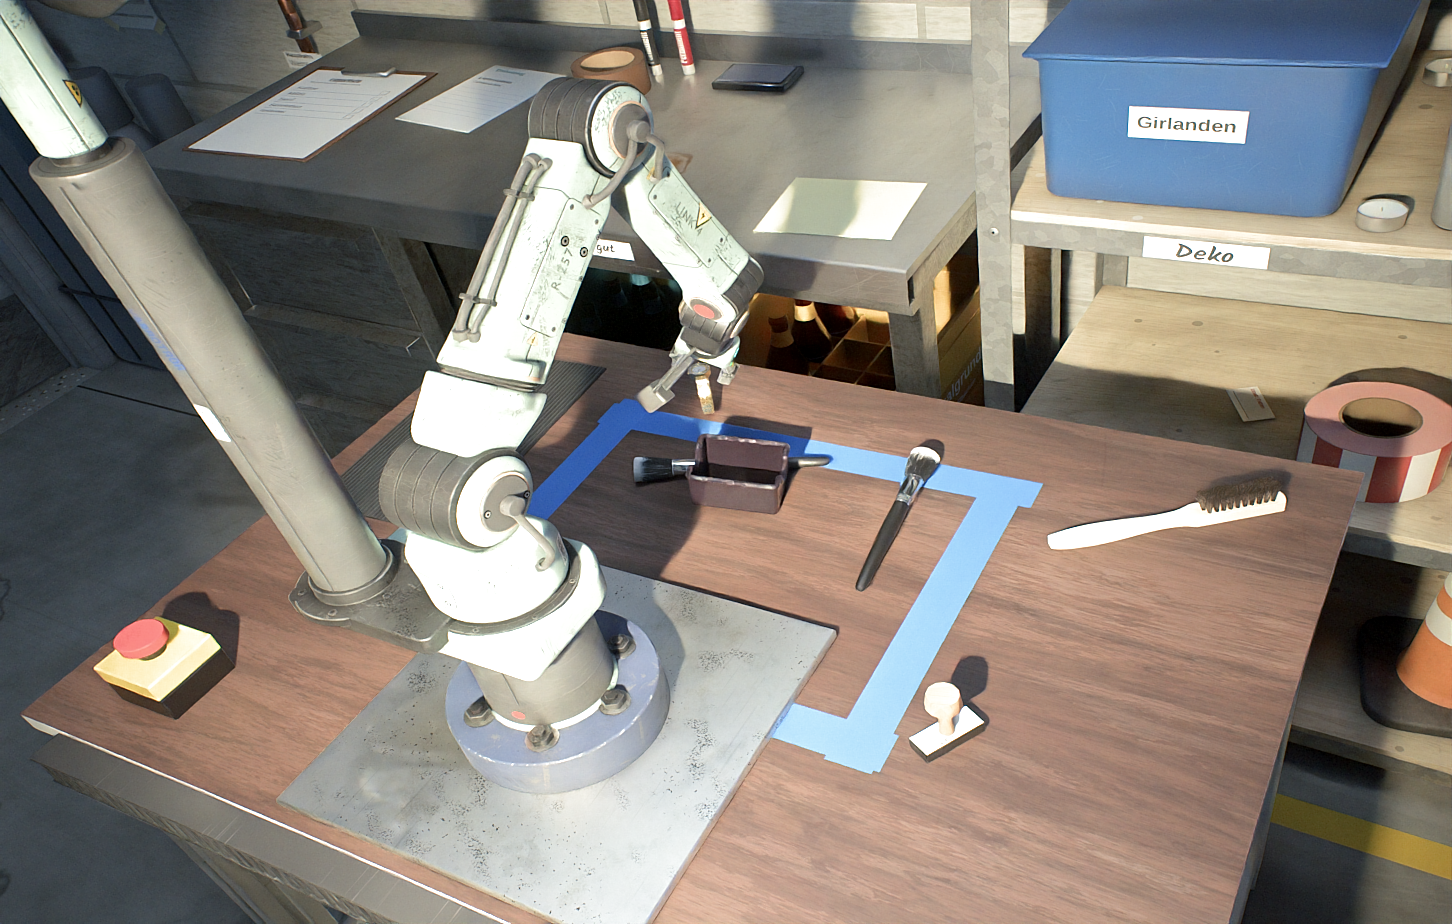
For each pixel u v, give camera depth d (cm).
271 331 207.9
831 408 130.9
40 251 289.0
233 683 112.0
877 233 137.4
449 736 102.0
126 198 66.7
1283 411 153.9
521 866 91.4
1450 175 109.2
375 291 185.0
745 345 181.9
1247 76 110.2
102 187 65.7
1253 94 111.2
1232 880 84.0
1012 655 101.2
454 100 186.6
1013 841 88.3
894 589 108.9
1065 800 90.3
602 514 122.8
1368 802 168.5
